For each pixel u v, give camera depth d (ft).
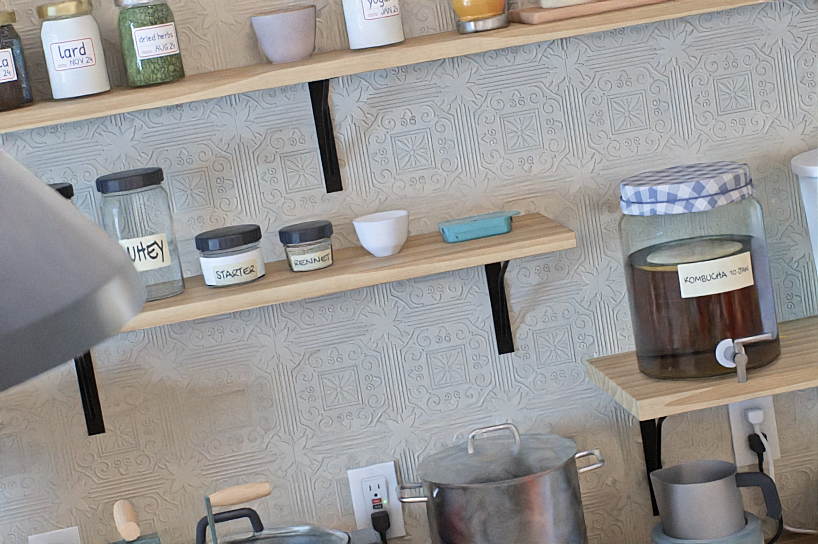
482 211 9.154
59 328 1.556
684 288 8.504
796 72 9.315
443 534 8.632
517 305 9.251
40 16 8.277
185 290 8.598
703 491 8.777
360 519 9.256
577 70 9.132
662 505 8.956
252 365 9.076
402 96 9.009
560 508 8.564
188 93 8.121
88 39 8.264
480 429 8.746
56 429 8.964
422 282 9.156
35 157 8.767
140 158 8.847
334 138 8.984
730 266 8.491
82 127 8.783
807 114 9.356
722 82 9.261
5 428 8.924
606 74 9.159
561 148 9.174
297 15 8.518
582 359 9.346
